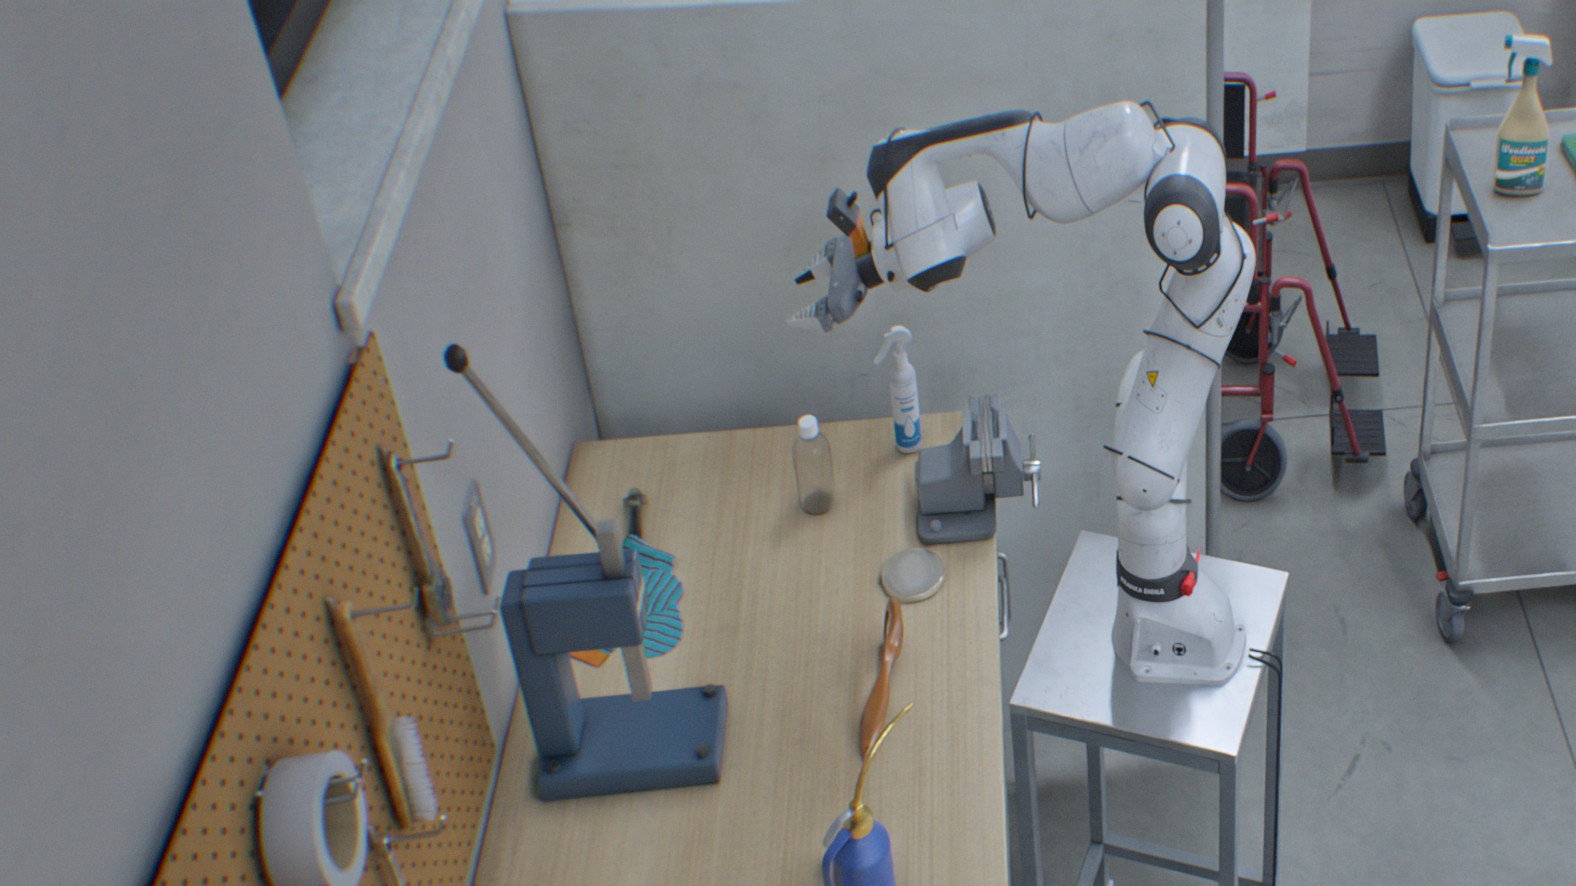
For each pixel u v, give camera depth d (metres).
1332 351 4.666
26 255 1.458
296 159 1.981
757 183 3.007
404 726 2.016
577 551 2.842
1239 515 4.383
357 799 1.817
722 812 2.468
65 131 1.529
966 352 3.225
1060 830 3.697
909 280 2.519
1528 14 5.233
